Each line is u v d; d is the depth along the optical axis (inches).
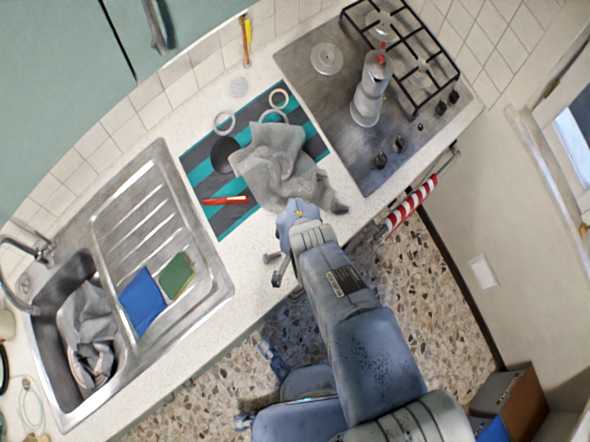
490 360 67.47
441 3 40.42
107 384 32.98
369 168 39.22
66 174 34.04
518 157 40.57
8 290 23.78
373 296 13.53
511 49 33.21
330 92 41.47
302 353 68.10
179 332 34.74
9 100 11.12
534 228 42.57
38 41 10.62
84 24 12.09
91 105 15.85
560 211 34.68
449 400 8.73
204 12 17.00
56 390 33.11
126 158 39.35
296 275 21.09
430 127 40.78
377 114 40.86
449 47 43.67
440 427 8.12
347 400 10.59
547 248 41.01
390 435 8.42
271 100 41.25
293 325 69.38
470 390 65.98
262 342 59.14
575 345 39.62
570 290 38.19
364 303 12.96
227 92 41.51
